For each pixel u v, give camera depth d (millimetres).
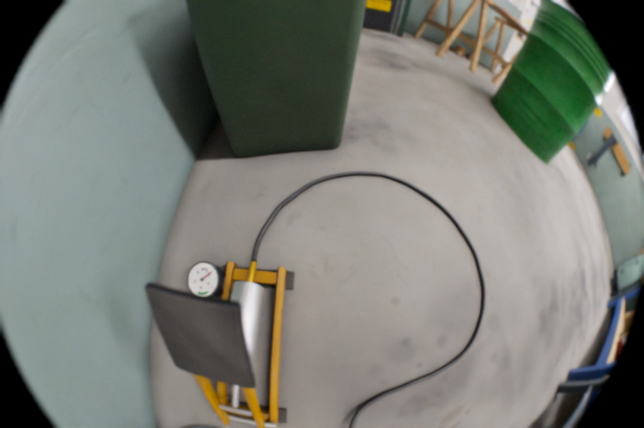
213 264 303
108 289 181
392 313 312
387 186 423
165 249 339
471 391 227
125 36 112
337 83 298
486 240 377
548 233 398
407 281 337
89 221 153
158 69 224
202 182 410
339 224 380
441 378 252
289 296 320
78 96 87
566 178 603
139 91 201
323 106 342
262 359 271
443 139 518
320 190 410
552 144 478
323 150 459
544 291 310
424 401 233
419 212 400
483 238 379
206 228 364
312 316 308
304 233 369
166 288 121
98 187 166
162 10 147
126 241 231
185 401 214
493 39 976
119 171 205
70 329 87
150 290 116
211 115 473
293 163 438
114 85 143
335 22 194
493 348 265
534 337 255
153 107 249
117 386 130
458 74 883
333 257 352
